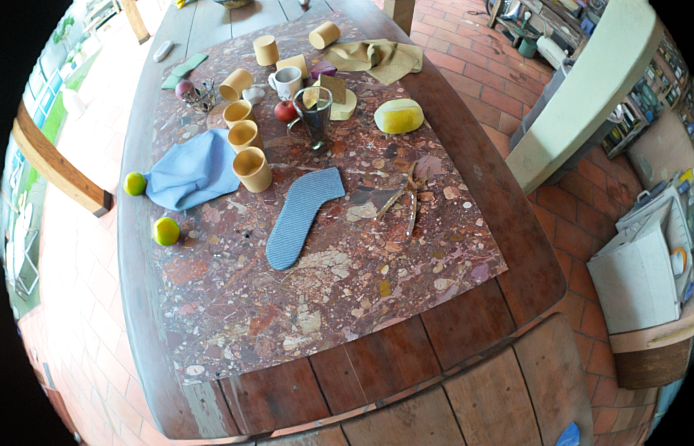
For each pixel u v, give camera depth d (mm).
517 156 1237
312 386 502
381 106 698
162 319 530
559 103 857
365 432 477
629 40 393
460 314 562
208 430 440
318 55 850
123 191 652
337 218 634
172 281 564
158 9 2788
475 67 2010
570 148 950
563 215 1530
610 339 1202
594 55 585
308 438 468
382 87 792
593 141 1117
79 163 1629
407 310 563
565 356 528
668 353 617
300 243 602
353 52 815
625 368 1024
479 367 532
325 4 1015
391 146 710
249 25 953
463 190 669
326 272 589
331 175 665
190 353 506
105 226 1421
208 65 847
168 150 701
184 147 679
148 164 686
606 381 1100
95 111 1876
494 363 534
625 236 1183
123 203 637
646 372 795
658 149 1354
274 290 571
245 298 561
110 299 1241
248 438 642
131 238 599
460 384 518
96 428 801
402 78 814
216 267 583
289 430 1074
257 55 796
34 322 977
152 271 571
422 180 667
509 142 1719
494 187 678
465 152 714
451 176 683
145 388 457
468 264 601
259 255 597
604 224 1517
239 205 640
